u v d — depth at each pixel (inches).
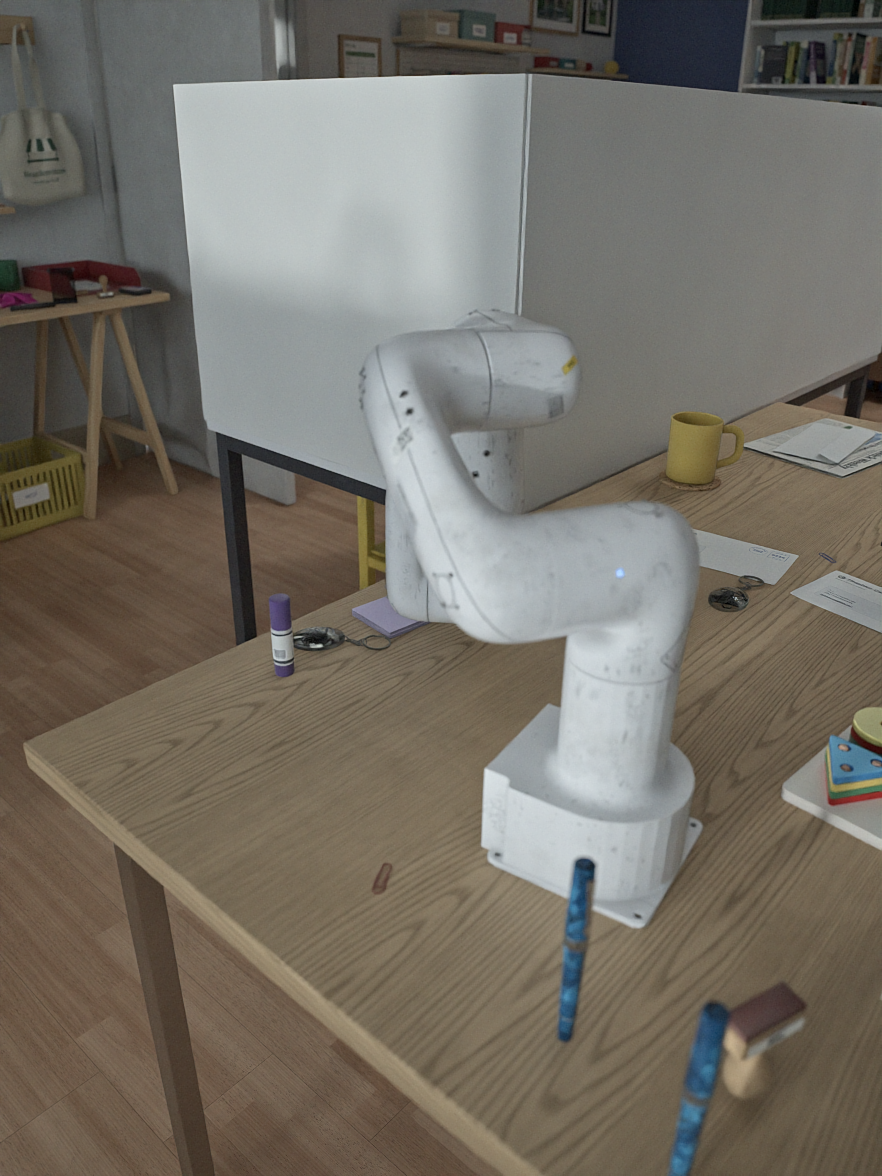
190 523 125.45
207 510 129.65
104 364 141.28
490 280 49.03
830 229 76.35
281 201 57.51
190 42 113.05
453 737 33.62
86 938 61.82
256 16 104.32
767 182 65.25
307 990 23.91
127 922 63.17
